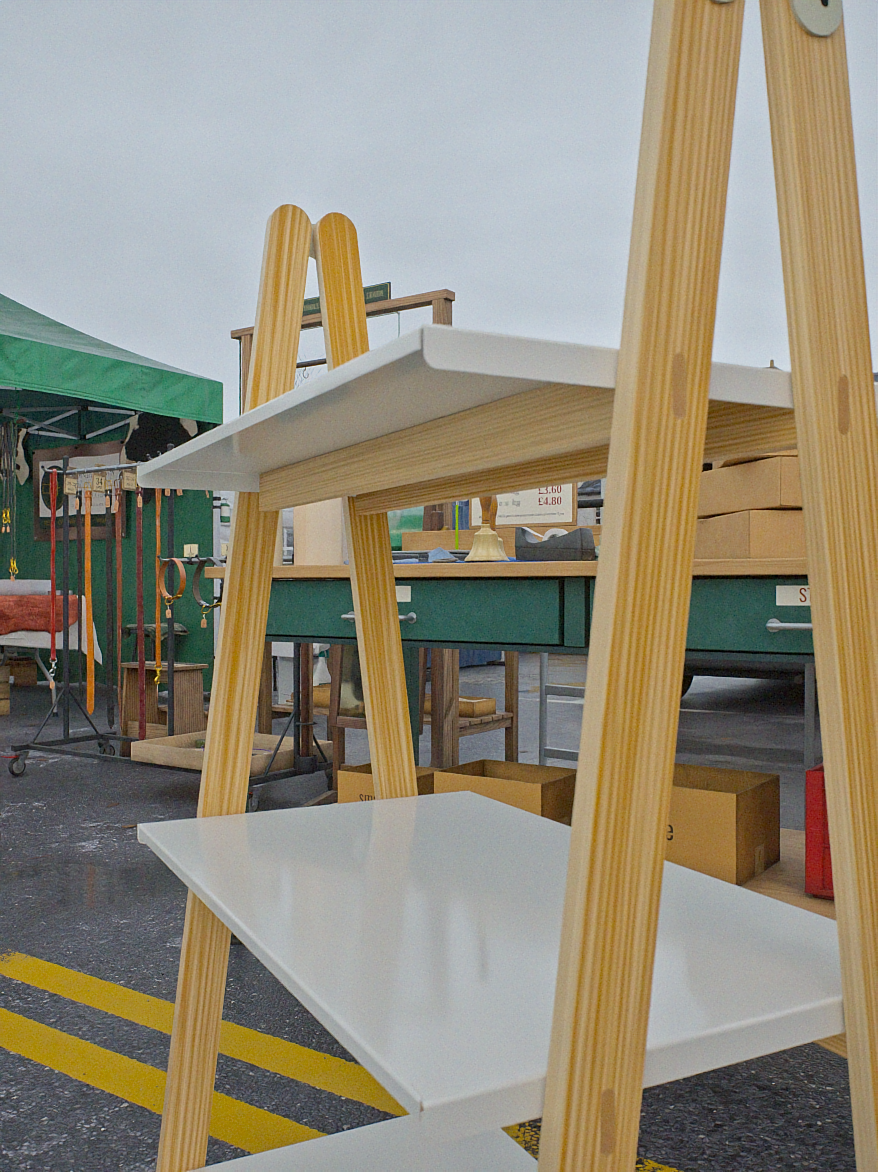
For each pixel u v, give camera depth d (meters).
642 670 0.589
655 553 0.593
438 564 1.966
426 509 3.535
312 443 1.004
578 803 0.588
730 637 1.679
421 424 0.882
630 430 0.586
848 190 0.663
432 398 0.765
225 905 0.898
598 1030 0.577
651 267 0.591
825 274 0.654
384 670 1.355
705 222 0.609
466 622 1.964
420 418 0.855
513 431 0.750
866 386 0.671
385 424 0.887
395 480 0.928
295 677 3.824
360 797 2.385
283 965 0.757
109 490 4.431
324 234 1.313
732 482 1.813
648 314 0.590
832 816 0.681
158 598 4.163
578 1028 0.571
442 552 2.366
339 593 2.138
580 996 0.571
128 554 7.926
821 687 0.676
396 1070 0.591
